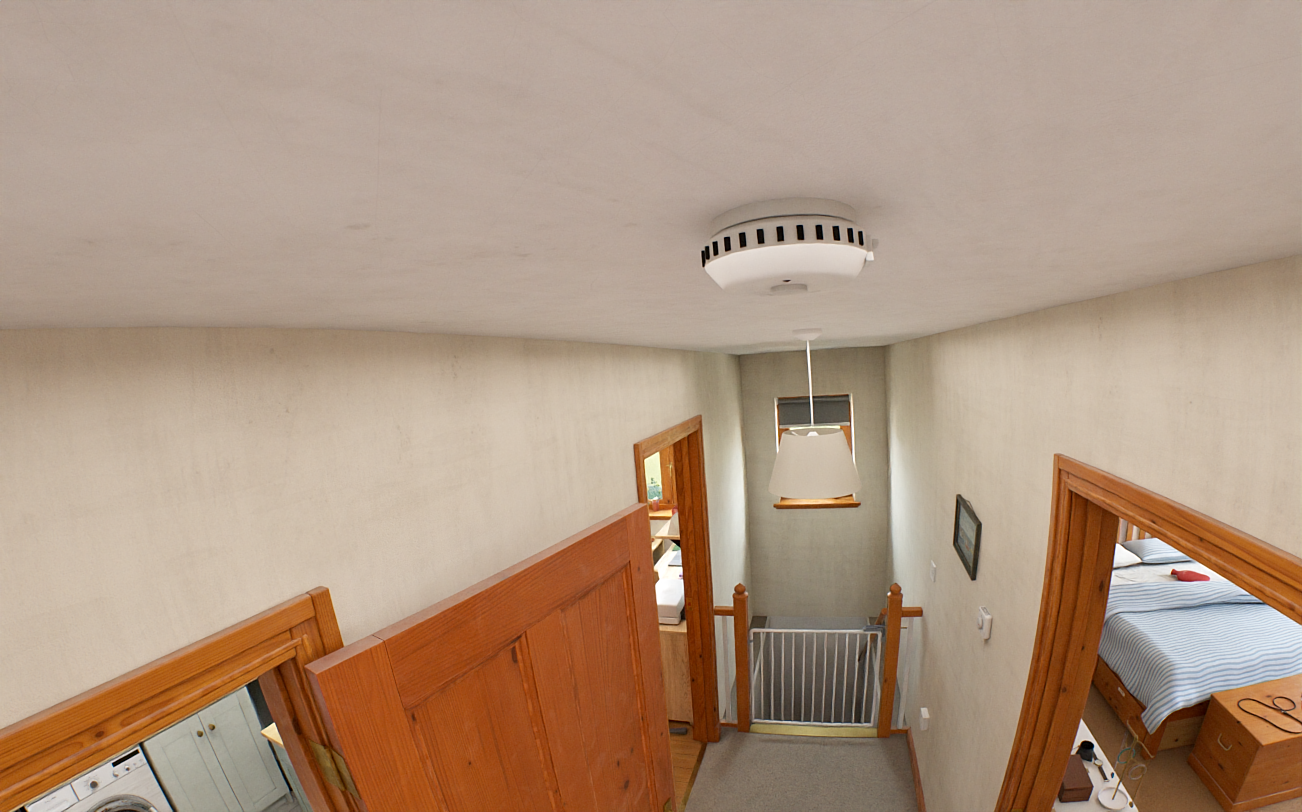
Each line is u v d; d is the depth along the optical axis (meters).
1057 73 0.131
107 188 0.129
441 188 0.227
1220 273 0.441
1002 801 1.076
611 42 0.130
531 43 0.125
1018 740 1.052
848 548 4.207
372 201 0.225
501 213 0.279
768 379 4.232
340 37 0.103
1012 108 0.162
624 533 1.139
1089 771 1.293
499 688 0.780
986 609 1.474
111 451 0.334
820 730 2.827
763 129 0.197
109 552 0.323
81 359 0.304
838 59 0.141
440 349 0.840
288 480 0.544
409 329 0.733
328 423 0.610
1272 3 0.062
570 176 0.236
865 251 0.309
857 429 4.072
